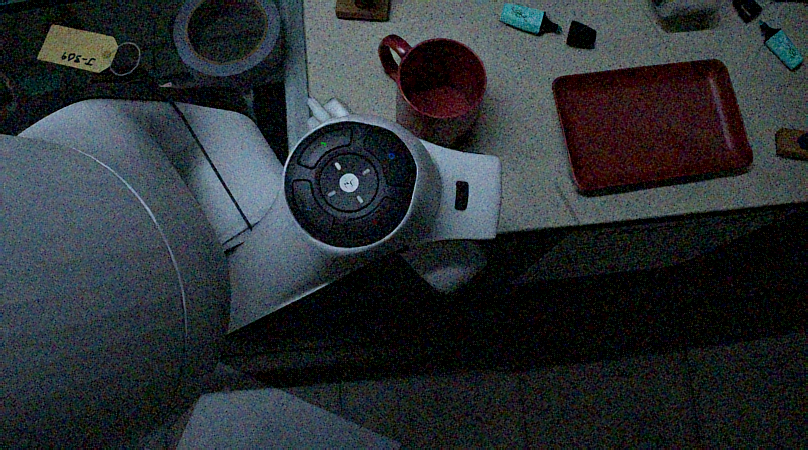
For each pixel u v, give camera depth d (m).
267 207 0.424
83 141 0.223
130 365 0.164
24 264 0.135
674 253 1.059
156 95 0.360
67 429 0.142
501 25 0.752
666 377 1.567
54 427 0.138
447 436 1.533
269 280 0.403
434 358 1.573
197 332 0.205
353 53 0.742
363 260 0.406
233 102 0.446
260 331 0.420
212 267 0.227
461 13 0.755
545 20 0.740
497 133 0.723
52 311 0.138
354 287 0.427
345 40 0.745
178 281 0.197
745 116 0.732
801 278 1.624
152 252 0.185
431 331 1.587
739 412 1.548
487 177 0.518
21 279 0.133
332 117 0.579
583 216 0.703
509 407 1.549
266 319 0.415
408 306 1.382
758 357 1.579
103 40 0.742
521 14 0.739
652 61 0.745
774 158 0.721
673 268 1.260
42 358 0.133
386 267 0.900
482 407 1.548
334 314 0.431
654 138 0.720
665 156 0.715
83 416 0.147
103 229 0.167
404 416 1.542
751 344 1.586
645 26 0.755
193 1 0.705
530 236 0.796
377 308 1.360
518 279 1.149
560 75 0.739
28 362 0.129
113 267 0.163
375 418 1.540
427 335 1.584
